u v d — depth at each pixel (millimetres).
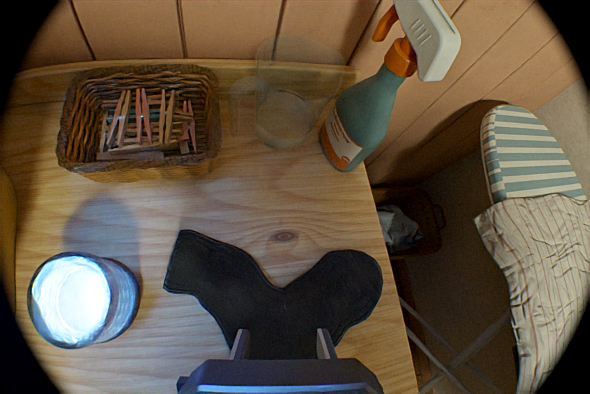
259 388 132
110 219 300
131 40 307
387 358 319
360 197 389
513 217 405
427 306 1137
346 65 426
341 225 367
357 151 336
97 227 293
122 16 274
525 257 381
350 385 135
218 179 348
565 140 582
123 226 301
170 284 273
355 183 396
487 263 842
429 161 897
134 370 254
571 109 553
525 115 526
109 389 241
